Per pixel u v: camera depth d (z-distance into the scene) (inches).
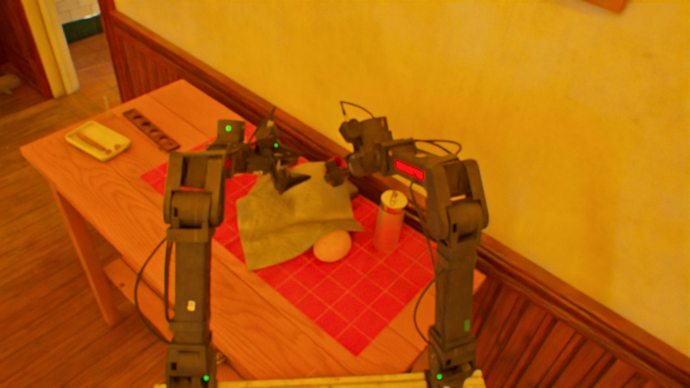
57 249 90.22
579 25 36.00
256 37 60.58
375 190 58.26
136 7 75.92
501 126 44.23
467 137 47.20
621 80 35.89
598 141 39.12
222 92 69.80
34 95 123.02
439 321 34.13
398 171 38.09
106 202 52.27
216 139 43.29
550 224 45.68
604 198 41.03
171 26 71.95
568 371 52.03
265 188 52.23
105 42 144.09
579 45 36.66
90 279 72.25
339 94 55.81
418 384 39.46
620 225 41.21
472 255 33.34
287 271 47.77
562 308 48.32
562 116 40.10
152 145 59.41
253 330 43.04
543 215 45.72
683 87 33.49
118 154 57.78
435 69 45.95
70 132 58.83
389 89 50.70
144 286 72.22
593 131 39.01
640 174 38.16
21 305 81.49
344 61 52.94
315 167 53.94
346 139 45.41
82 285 85.23
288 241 49.39
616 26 34.44
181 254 32.53
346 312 45.05
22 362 74.66
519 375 58.15
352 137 44.98
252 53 62.57
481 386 39.75
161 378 74.83
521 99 41.75
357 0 48.03
